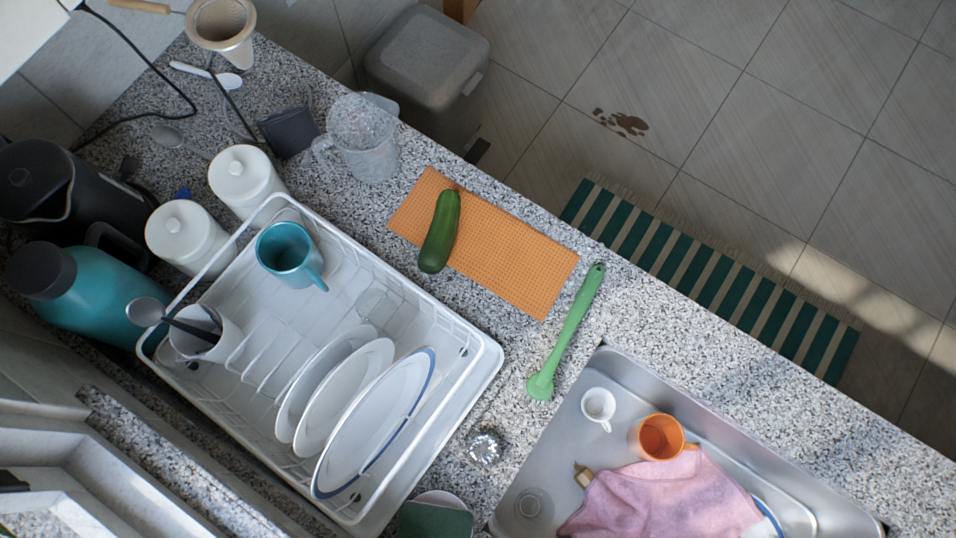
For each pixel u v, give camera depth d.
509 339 0.975
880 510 0.903
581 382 1.165
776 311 1.890
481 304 0.992
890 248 1.956
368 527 0.891
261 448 0.921
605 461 1.123
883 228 1.976
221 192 0.922
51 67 0.962
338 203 1.042
